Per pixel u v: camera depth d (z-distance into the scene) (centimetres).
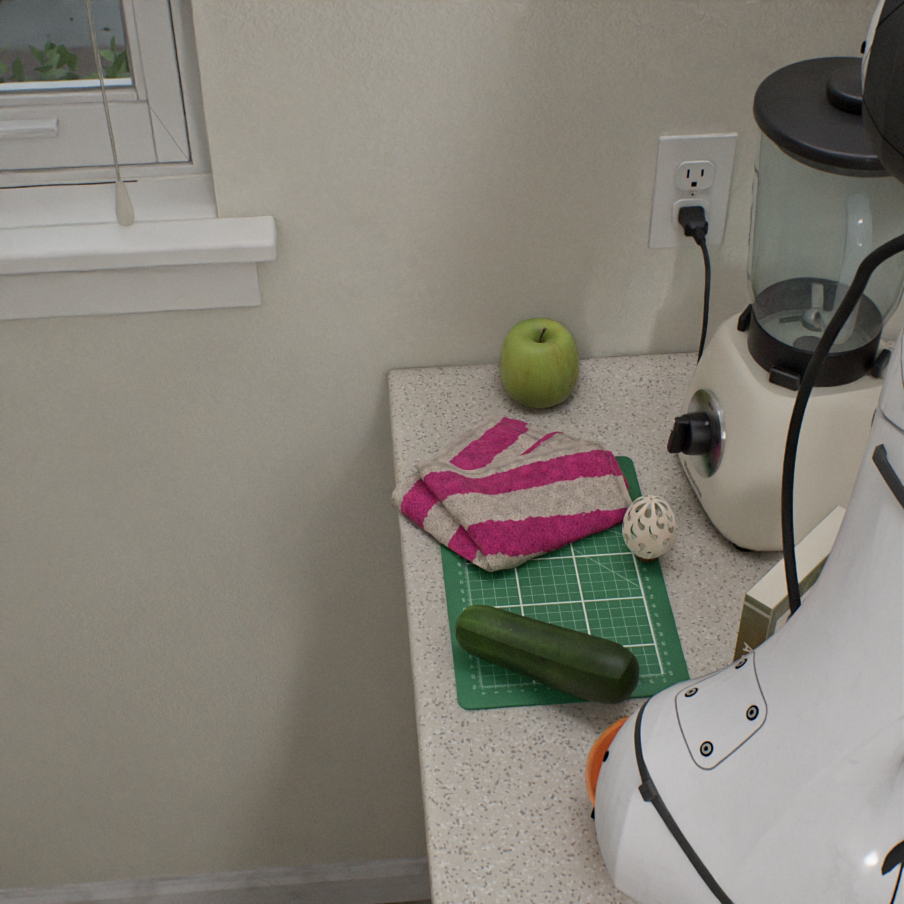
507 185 131.6
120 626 164.6
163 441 147.6
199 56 121.1
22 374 140.7
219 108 124.3
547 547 122.8
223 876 197.1
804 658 57.9
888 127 58.7
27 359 139.6
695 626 118.5
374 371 144.0
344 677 173.5
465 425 136.9
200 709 175.1
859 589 55.8
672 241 136.3
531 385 135.3
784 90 107.8
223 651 168.7
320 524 156.9
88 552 156.7
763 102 106.6
